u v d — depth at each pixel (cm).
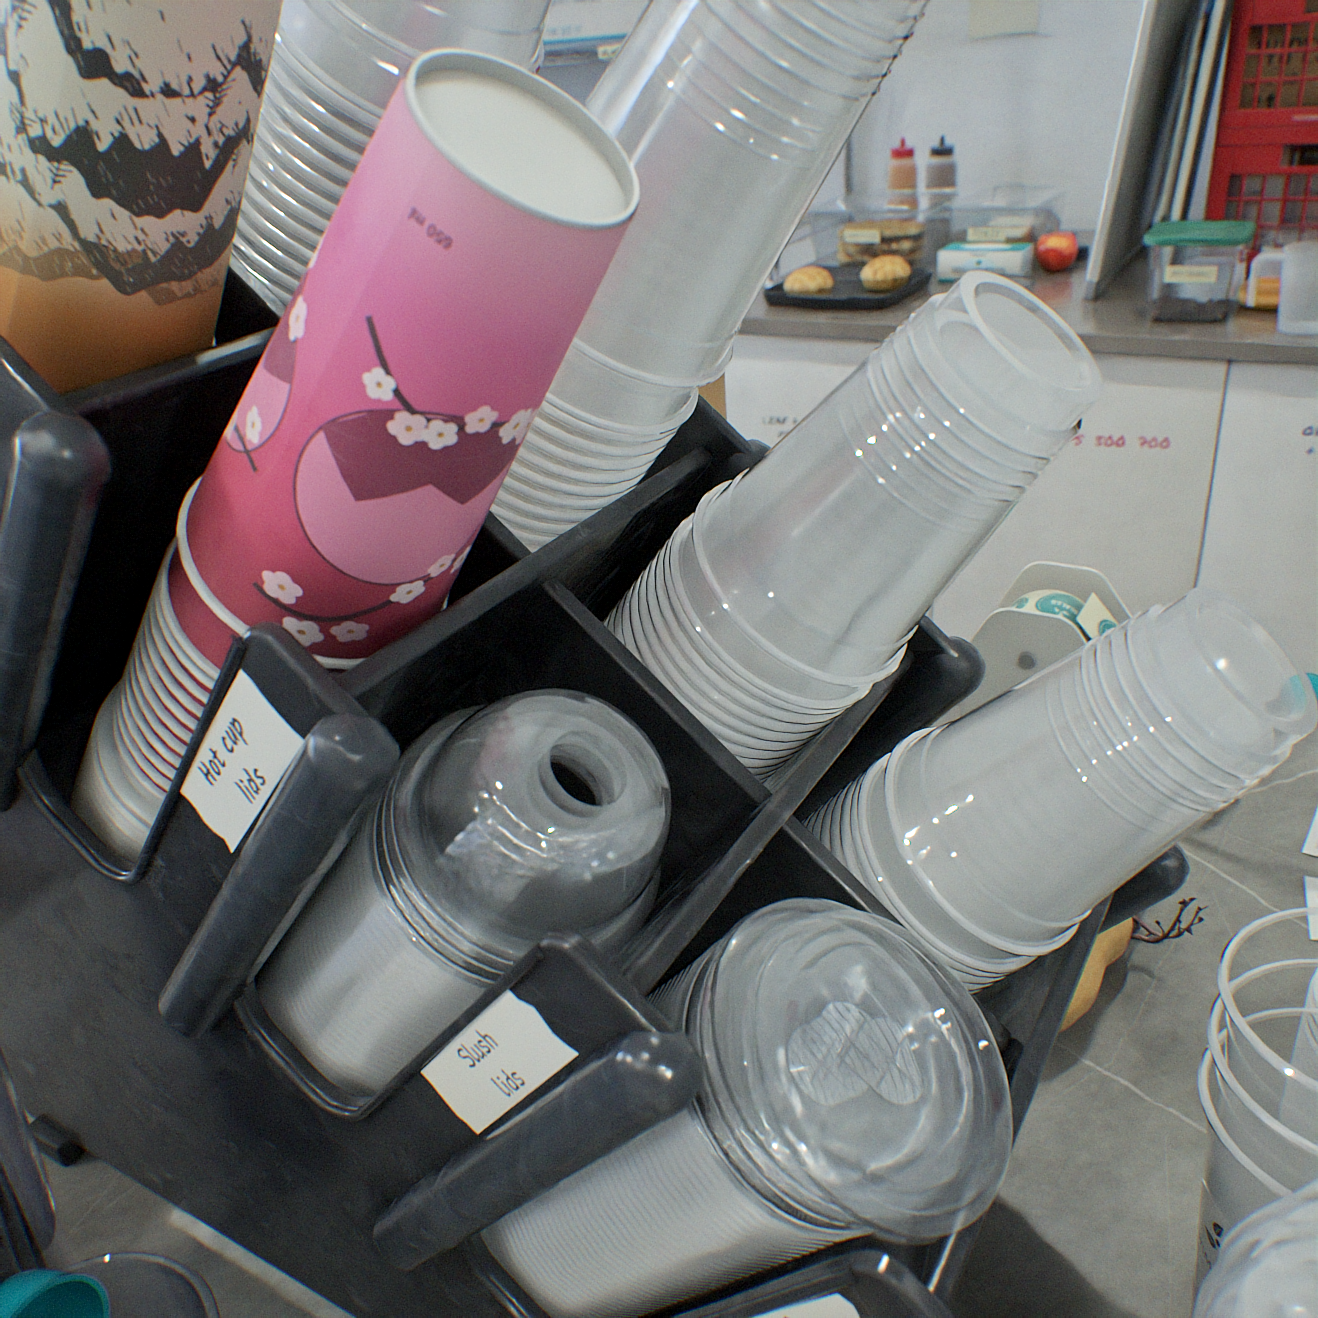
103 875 44.1
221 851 38.9
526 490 43.8
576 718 44.3
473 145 27.6
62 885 47.0
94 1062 54.2
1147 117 210.4
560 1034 33.4
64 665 46.7
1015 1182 56.5
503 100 29.5
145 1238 57.6
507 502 44.2
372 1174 44.0
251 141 35.2
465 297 28.0
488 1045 35.6
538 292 28.3
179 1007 43.4
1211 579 200.3
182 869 41.0
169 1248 57.0
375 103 40.0
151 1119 53.6
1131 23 249.8
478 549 43.0
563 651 43.1
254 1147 48.8
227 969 40.2
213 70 31.6
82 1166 61.7
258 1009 43.9
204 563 35.9
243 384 40.8
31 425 32.4
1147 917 71.6
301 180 55.0
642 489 46.1
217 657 37.6
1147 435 195.2
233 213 36.6
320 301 29.8
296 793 32.8
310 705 32.5
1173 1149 57.4
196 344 39.3
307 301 30.3
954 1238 33.8
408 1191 42.7
